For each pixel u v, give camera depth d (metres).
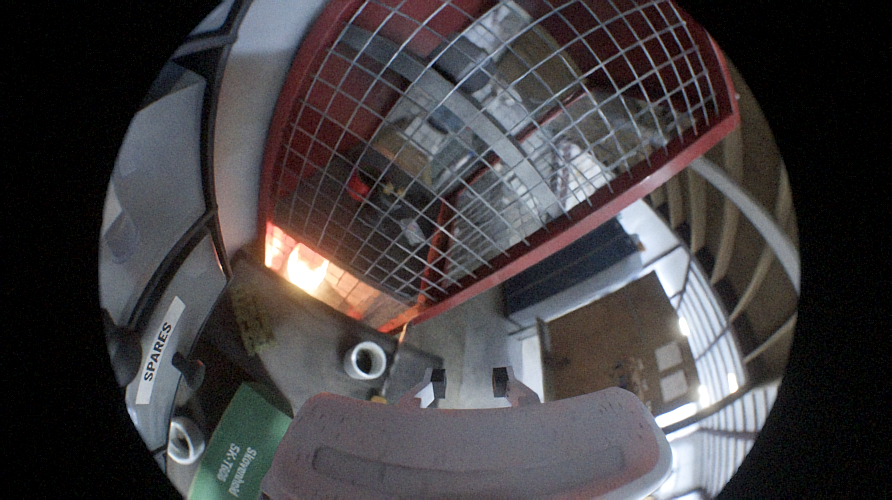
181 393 0.098
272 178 0.249
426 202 0.759
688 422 0.562
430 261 0.665
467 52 0.198
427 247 0.665
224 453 0.061
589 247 2.085
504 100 0.423
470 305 2.284
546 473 0.053
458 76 0.228
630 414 0.064
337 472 0.054
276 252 0.530
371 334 0.445
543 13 0.254
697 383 0.718
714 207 0.670
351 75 0.253
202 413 0.116
